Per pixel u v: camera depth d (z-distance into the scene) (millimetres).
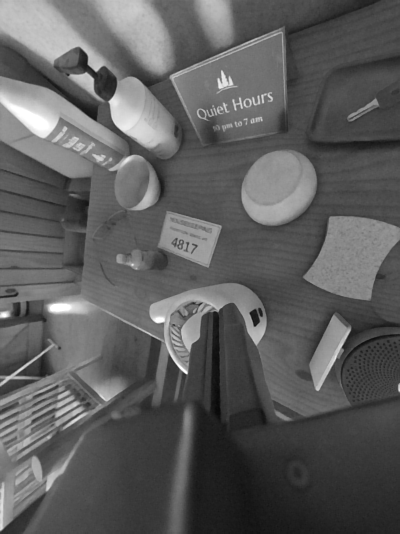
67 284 1370
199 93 255
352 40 229
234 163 308
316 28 246
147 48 338
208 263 336
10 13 320
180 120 359
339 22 234
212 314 124
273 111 247
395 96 206
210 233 332
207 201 335
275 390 287
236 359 81
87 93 478
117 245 465
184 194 360
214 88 243
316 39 247
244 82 227
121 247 457
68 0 287
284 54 194
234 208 311
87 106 530
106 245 487
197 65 226
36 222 1138
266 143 282
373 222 204
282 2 246
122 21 302
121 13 291
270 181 235
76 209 1085
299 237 264
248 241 301
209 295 209
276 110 245
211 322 117
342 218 218
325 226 249
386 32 214
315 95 249
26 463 1025
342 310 242
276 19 265
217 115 275
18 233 1089
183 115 355
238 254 310
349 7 240
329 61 241
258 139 288
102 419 1198
